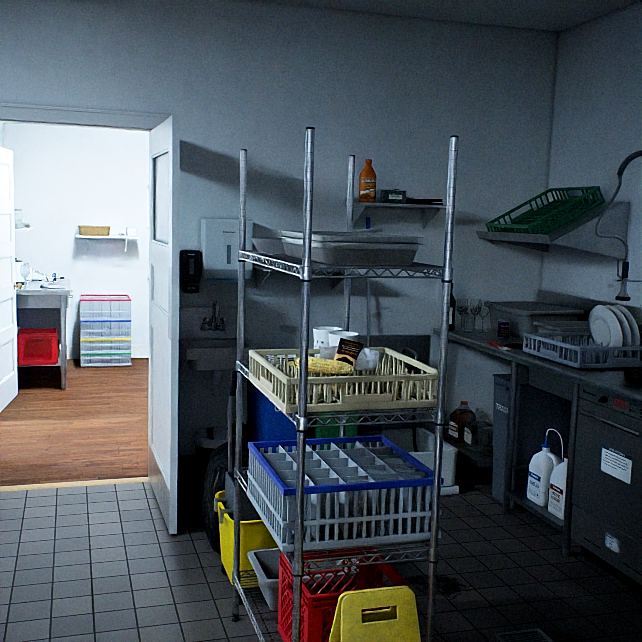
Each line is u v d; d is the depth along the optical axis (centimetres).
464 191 520.4
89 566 371.4
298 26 476.7
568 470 392.9
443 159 513.4
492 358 542.1
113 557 381.5
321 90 485.5
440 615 335.1
